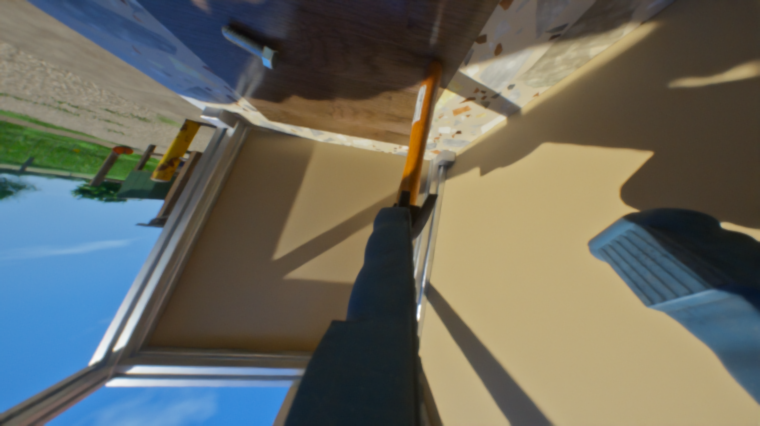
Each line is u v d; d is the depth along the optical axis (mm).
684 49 102
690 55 99
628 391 92
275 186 389
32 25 817
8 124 2836
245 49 176
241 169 386
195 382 272
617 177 117
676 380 80
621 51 132
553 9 123
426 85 165
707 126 88
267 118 344
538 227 161
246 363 293
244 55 197
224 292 334
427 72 171
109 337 268
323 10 142
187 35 181
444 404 225
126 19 173
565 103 166
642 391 88
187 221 316
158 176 1535
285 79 227
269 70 215
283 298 346
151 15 165
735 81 84
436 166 416
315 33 161
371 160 436
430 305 329
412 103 242
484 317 197
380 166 437
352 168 425
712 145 86
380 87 219
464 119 264
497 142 253
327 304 356
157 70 244
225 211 363
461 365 213
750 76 80
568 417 111
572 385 113
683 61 101
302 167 407
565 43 143
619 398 94
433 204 88
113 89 1305
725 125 83
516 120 225
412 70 188
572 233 134
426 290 353
